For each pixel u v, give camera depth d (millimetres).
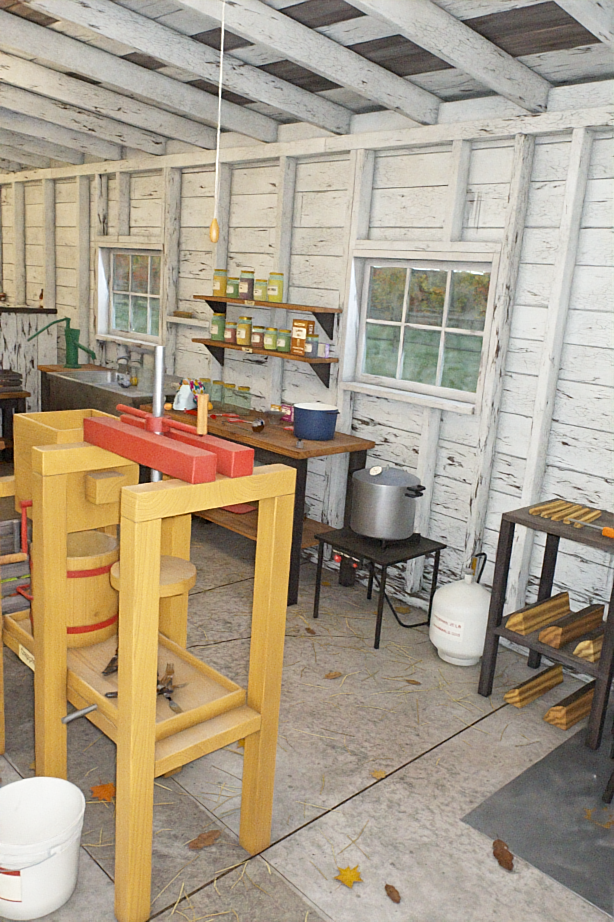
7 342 6560
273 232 4834
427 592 4243
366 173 4163
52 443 2259
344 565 4404
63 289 6890
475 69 3051
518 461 3753
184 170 5421
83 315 6572
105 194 6168
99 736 2847
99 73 3861
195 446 2022
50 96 4329
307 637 3758
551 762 2879
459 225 3811
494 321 3653
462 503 4021
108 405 5135
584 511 3206
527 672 3568
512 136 3523
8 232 7576
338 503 4595
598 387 3421
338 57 3339
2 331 6510
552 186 3475
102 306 6321
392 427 4323
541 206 3523
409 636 3850
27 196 7200
